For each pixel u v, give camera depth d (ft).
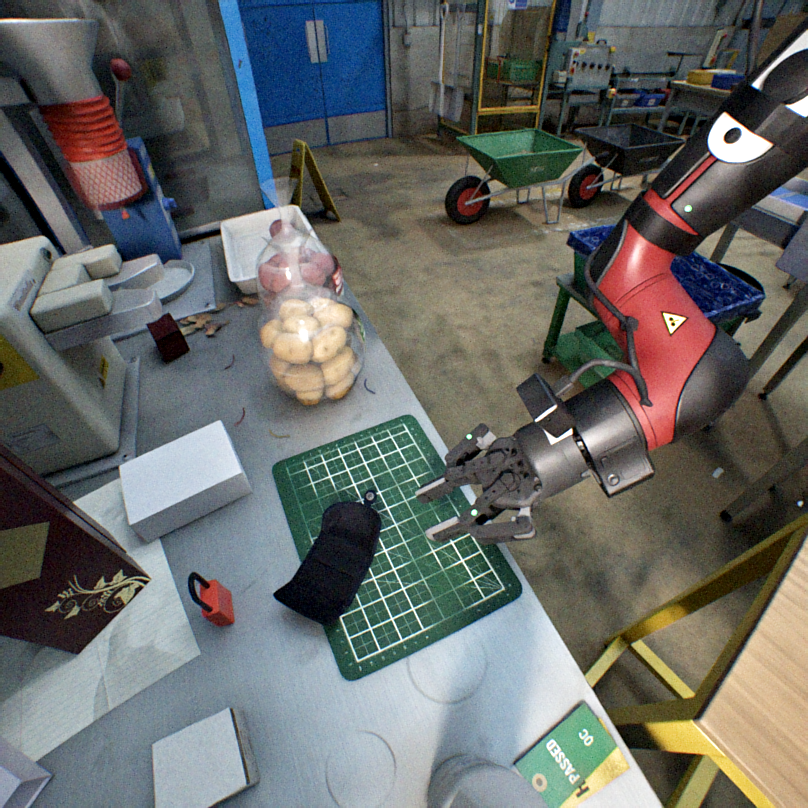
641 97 15.013
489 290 7.798
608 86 14.043
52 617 1.153
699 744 1.185
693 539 4.331
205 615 1.276
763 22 17.856
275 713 1.195
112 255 1.701
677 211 1.070
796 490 4.665
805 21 0.824
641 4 15.315
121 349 2.484
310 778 1.076
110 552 1.273
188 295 2.819
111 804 1.033
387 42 13.151
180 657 1.301
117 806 1.030
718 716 1.132
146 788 1.055
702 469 4.964
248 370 2.305
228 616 1.353
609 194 11.420
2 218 2.553
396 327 7.071
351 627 1.380
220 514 1.697
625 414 1.145
